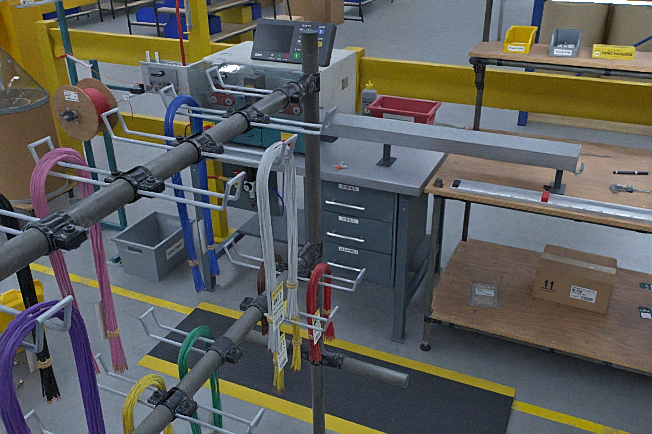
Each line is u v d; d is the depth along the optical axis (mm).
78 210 609
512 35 2647
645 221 2092
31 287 706
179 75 2867
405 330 2864
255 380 2568
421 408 2420
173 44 3676
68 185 3791
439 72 3087
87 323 2936
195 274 1032
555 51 2450
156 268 3194
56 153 716
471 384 2534
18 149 3439
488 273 2910
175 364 2661
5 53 4342
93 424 533
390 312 2987
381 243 2594
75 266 3387
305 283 3216
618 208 2158
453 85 3104
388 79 3231
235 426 2361
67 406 2462
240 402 2471
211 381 1027
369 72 3254
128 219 3868
